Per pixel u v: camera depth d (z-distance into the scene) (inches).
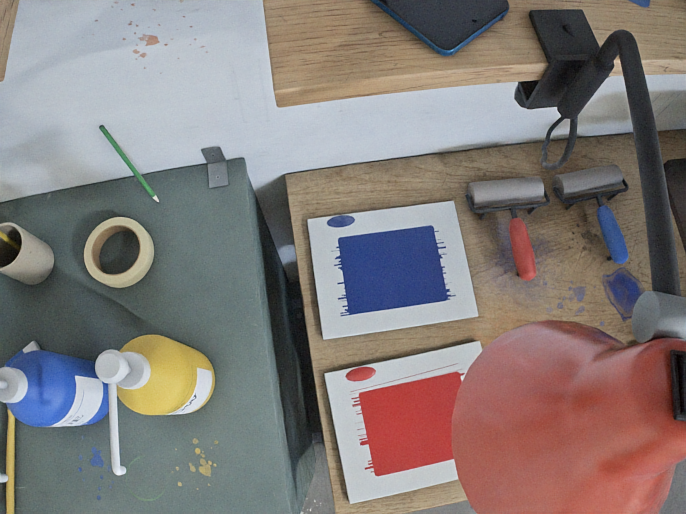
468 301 31.58
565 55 12.45
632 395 6.64
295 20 13.07
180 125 26.48
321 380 30.44
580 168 34.83
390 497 28.61
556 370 8.74
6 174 27.08
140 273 28.18
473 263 32.68
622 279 32.60
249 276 28.89
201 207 30.00
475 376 10.24
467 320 31.64
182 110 25.21
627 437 6.76
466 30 12.66
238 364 27.51
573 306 32.02
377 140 31.98
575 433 7.76
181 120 26.06
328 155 32.87
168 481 25.64
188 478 25.73
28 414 20.51
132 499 25.28
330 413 29.91
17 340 27.46
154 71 21.84
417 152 34.49
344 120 29.03
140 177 27.94
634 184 34.63
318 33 12.96
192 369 22.88
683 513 55.23
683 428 6.24
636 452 6.75
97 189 30.21
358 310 31.26
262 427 26.61
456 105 29.26
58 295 28.29
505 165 34.71
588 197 32.48
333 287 31.65
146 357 20.72
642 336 7.35
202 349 27.68
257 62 22.73
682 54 13.27
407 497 28.62
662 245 7.77
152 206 29.96
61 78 20.70
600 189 33.26
